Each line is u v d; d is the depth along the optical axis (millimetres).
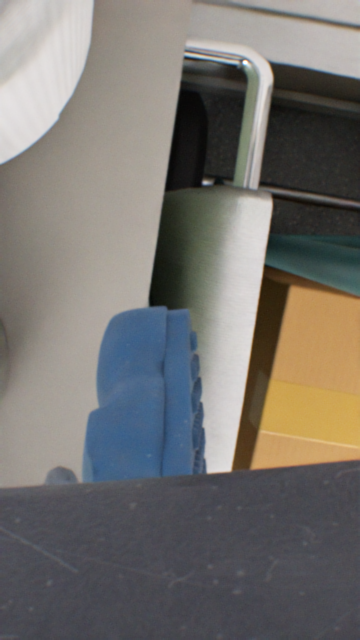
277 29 849
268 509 60
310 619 51
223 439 461
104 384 145
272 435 818
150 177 358
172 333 148
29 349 361
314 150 1268
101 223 358
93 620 53
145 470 119
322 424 821
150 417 127
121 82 354
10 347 360
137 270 361
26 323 359
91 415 130
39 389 362
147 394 132
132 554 57
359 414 823
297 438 821
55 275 359
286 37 877
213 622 52
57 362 362
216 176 1156
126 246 360
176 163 1055
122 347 146
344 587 53
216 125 1254
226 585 54
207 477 64
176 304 549
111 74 353
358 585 53
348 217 1281
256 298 465
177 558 57
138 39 353
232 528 59
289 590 53
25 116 266
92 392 364
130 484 64
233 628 51
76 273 359
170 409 130
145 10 352
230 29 881
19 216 355
